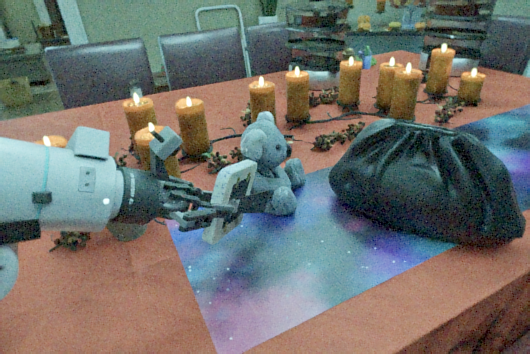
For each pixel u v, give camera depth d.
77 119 1.343
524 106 1.253
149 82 1.647
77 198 0.380
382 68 1.157
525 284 0.615
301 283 0.591
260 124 0.731
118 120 1.313
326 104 1.365
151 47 2.943
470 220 0.598
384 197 0.661
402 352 0.489
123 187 0.430
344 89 1.243
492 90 1.425
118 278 0.621
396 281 0.587
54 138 0.898
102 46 1.533
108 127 1.256
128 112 0.892
